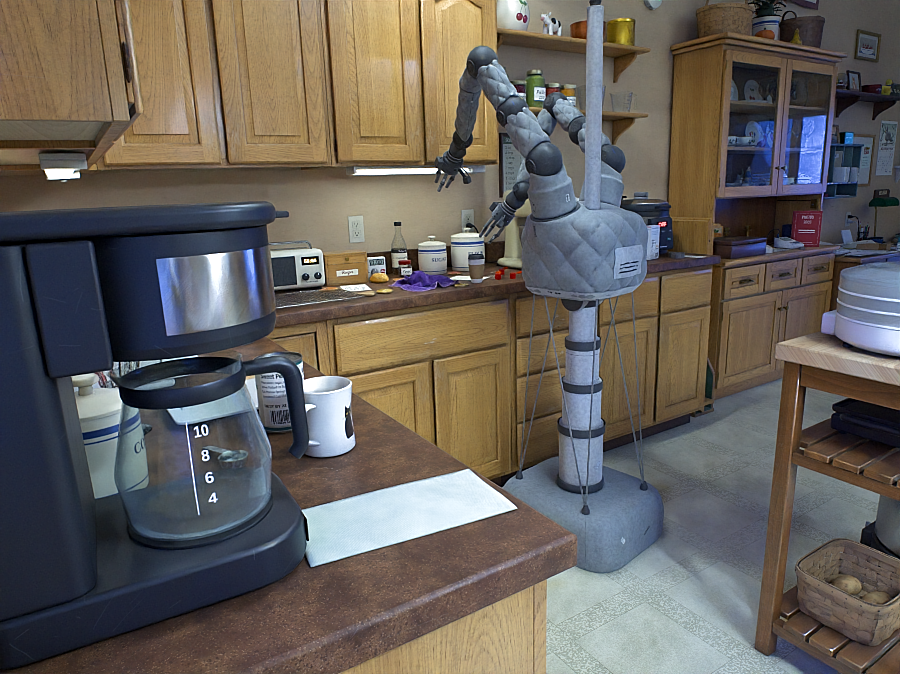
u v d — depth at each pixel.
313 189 2.545
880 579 1.694
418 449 0.887
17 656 0.475
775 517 1.594
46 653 0.486
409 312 2.205
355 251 2.516
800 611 1.664
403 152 2.375
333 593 0.573
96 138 1.055
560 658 1.705
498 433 2.508
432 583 0.583
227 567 0.549
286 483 0.795
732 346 3.585
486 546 0.641
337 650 0.520
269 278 0.574
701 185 3.472
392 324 2.153
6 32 0.675
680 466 2.836
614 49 3.066
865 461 1.424
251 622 0.536
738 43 3.250
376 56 2.248
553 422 2.660
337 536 0.662
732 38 3.217
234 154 2.050
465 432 2.414
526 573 0.625
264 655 0.497
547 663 1.689
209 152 2.008
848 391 1.396
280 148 2.126
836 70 3.804
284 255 2.304
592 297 1.964
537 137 1.905
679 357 3.044
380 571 0.604
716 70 3.284
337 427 0.864
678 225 3.318
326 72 2.182
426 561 0.618
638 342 2.860
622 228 1.962
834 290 4.122
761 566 2.077
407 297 2.155
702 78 3.361
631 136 3.447
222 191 2.358
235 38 1.988
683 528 2.326
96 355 0.465
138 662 0.493
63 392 0.503
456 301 2.303
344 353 2.076
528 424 2.588
